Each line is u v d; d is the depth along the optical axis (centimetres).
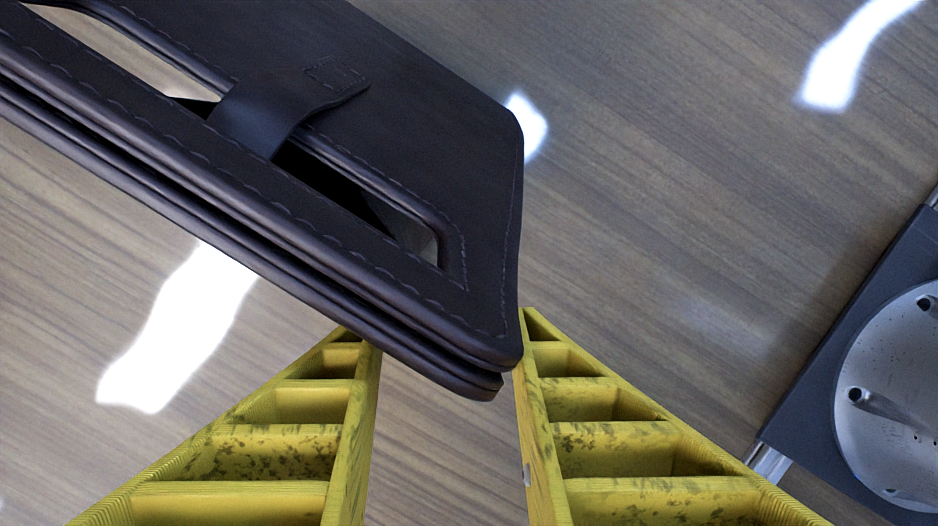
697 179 47.0
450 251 13.3
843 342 46.2
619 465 9.7
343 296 9.8
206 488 8.3
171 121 10.4
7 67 9.2
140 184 9.4
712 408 49.3
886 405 43.7
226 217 9.8
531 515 9.9
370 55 24.1
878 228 48.0
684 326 48.4
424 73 27.5
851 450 46.3
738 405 49.4
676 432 9.4
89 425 47.7
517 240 16.4
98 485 48.3
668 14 45.4
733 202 47.3
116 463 48.1
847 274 48.3
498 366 10.3
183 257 46.3
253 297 46.9
